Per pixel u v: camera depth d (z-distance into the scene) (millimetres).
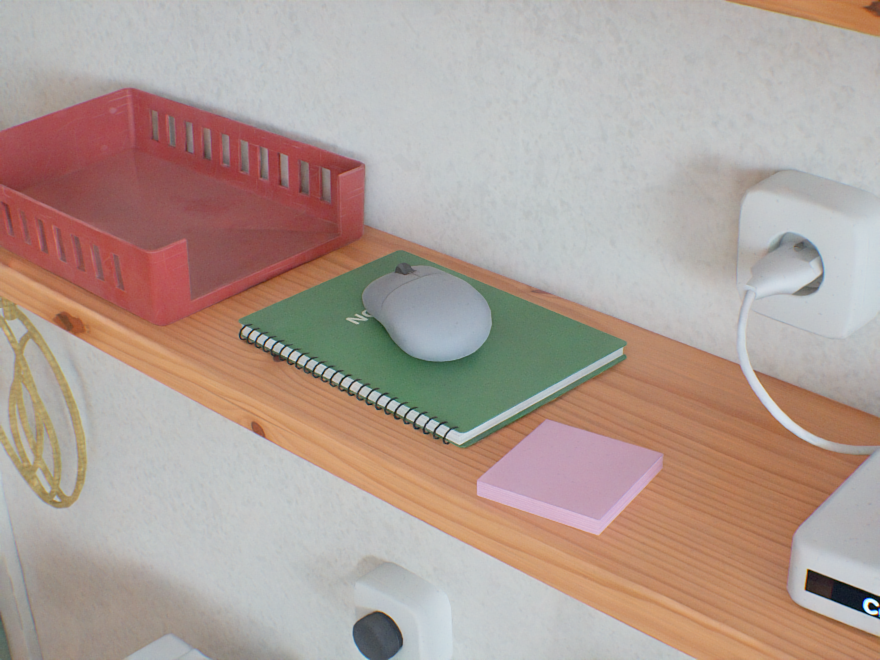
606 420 921
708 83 916
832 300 865
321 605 1441
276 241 1150
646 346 1001
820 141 876
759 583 775
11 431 1660
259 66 1205
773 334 953
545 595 1204
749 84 895
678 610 762
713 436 902
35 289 1108
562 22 977
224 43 1225
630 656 1161
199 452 1490
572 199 1029
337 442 911
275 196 1216
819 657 721
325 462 926
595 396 946
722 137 924
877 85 835
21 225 1123
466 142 1078
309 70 1165
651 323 1021
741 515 829
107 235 1035
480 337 954
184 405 1477
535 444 881
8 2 1440
